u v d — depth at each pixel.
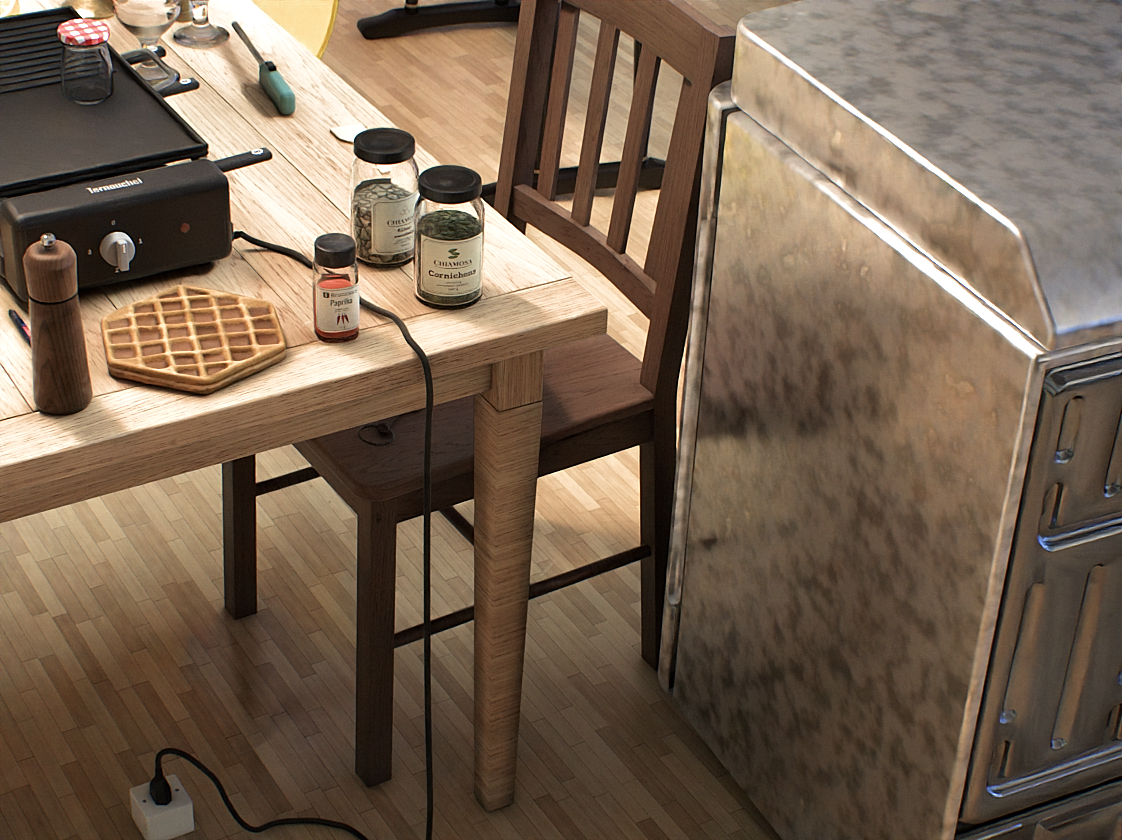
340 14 4.802
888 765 2.304
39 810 2.624
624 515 3.203
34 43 2.472
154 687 2.827
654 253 2.624
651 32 2.552
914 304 2.073
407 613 2.982
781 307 2.310
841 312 2.199
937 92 2.173
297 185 2.450
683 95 2.525
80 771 2.685
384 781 2.692
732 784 2.714
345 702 2.817
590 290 3.780
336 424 2.225
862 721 2.336
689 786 2.708
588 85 4.528
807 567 2.377
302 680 2.851
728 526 2.533
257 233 2.348
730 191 2.361
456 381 2.281
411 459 2.494
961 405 2.035
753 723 2.581
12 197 2.162
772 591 2.465
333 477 2.555
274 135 2.558
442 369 2.164
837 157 2.171
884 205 2.111
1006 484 1.994
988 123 2.114
